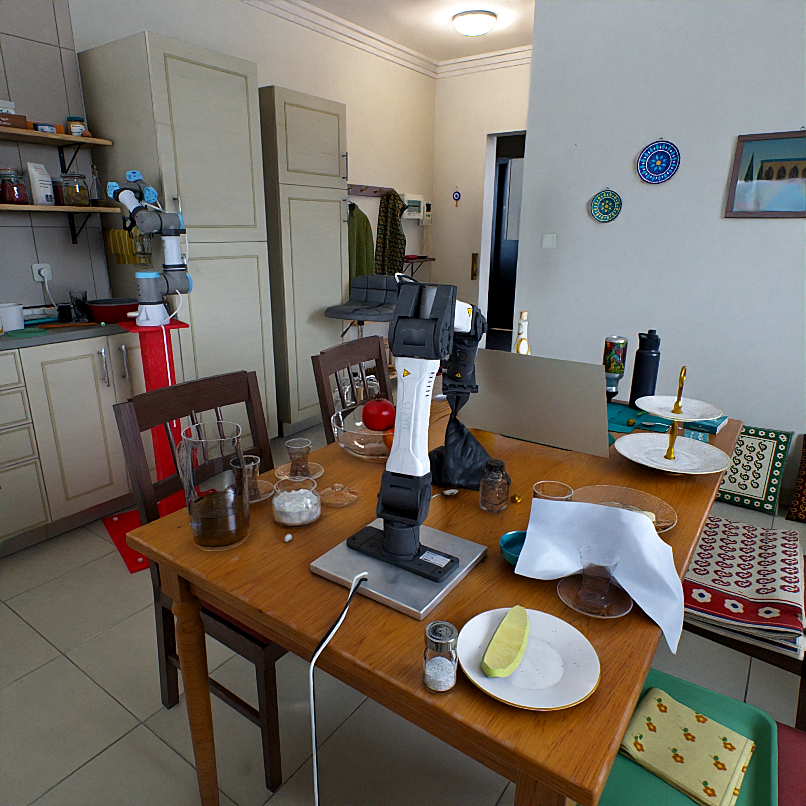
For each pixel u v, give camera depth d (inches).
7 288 103.80
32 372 88.28
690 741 38.46
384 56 174.51
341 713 63.16
